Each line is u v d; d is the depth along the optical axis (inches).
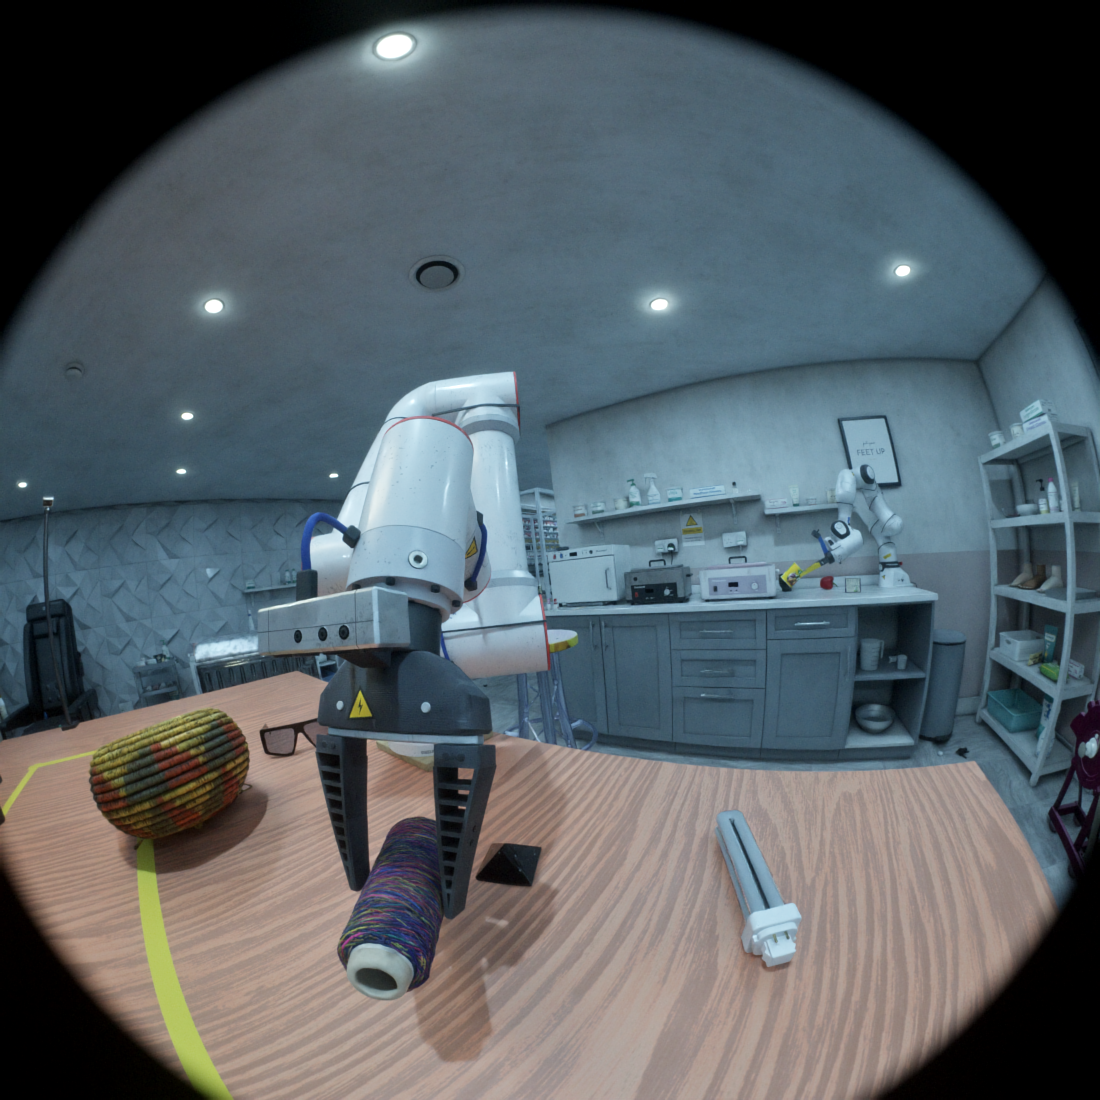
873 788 9.54
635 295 45.46
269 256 22.43
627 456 92.61
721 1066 2.21
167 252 11.58
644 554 94.09
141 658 75.03
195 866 7.38
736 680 63.89
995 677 39.77
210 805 9.12
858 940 3.94
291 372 50.50
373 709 7.39
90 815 6.38
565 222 29.26
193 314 24.35
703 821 11.43
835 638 52.01
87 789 8.12
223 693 33.52
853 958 3.50
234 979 3.46
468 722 6.85
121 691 66.28
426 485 8.65
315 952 5.68
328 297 35.03
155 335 22.80
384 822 13.10
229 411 53.99
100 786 5.24
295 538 133.37
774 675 59.41
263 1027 2.37
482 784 6.78
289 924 6.46
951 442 42.37
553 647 53.97
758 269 34.12
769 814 10.67
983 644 42.61
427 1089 2.14
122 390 27.64
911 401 46.80
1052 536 20.39
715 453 79.31
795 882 7.04
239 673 58.88
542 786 15.87
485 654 19.08
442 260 33.82
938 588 50.63
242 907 6.43
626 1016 4.29
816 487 66.52
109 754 6.06
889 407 51.00
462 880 6.11
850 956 3.61
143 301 15.55
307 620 5.66
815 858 7.64
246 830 10.78
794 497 66.90
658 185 21.63
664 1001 4.52
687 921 7.00
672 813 12.38
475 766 6.59
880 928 3.86
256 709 28.16
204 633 98.71
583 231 31.01
